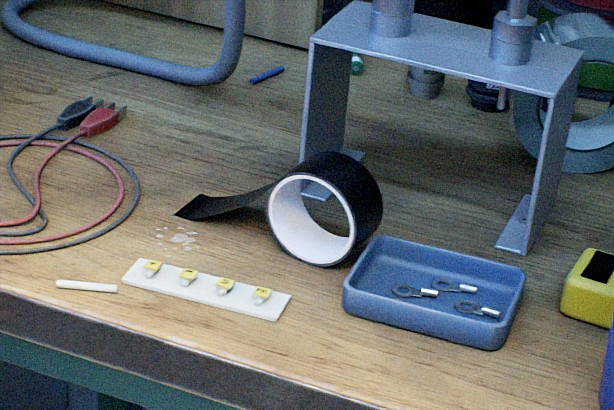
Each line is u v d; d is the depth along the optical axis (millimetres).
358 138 1169
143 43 1304
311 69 1023
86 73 1236
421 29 1043
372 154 1146
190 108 1192
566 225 1069
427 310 912
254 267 980
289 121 1186
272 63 1289
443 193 1097
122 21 1346
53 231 999
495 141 1185
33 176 1067
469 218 1066
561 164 1074
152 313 920
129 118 1166
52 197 1041
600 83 1283
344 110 1124
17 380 1791
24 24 1280
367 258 974
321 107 1067
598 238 1056
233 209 1003
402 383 876
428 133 1188
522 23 985
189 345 896
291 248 991
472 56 1006
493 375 891
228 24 1124
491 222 1063
